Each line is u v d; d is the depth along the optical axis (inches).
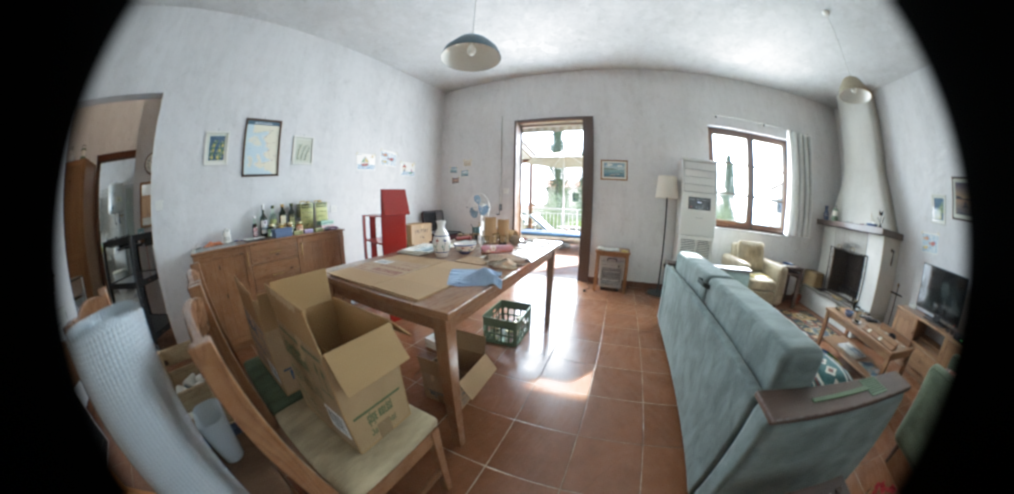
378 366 19.68
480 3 67.81
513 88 138.02
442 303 32.21
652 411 44.55
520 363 66.37
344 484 14.29
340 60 81.72
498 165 150.43
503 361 67.19
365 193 113.50
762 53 56.25
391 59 102.65
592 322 90.90
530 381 58.62
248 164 57.94
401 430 23.02
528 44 98.44
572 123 134.57
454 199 166.19
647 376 57.14
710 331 35.60
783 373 16.25
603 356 68.49
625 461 33.08
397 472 19.44
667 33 71.51
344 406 17.38
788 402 13.67
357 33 73.61
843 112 44.82
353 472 15.95
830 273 68.27
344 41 76.53
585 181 131.26
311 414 21.55
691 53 80.14
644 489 26.39
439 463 26.50
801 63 45.61
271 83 56.75
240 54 39.38
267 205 68.47
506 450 37.79
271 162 66.77
